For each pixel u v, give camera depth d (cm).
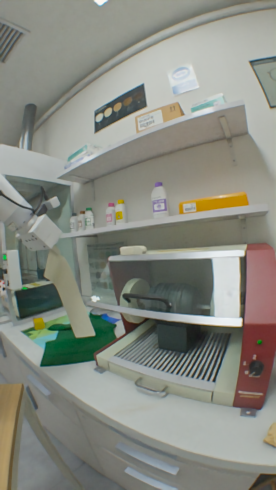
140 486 35.5
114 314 100.8
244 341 29.4
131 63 93.1
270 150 59.6
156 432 26.6
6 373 110.9
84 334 52.5
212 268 68.5
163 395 38.2
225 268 65.7
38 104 137.2
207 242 77.5
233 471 19.0
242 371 29.3
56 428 66.3
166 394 38.5
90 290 119.8
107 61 104.6
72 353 59.9
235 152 67.9
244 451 17.5
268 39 47.0
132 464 35.9
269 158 60.3
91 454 50.1
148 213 92.8
